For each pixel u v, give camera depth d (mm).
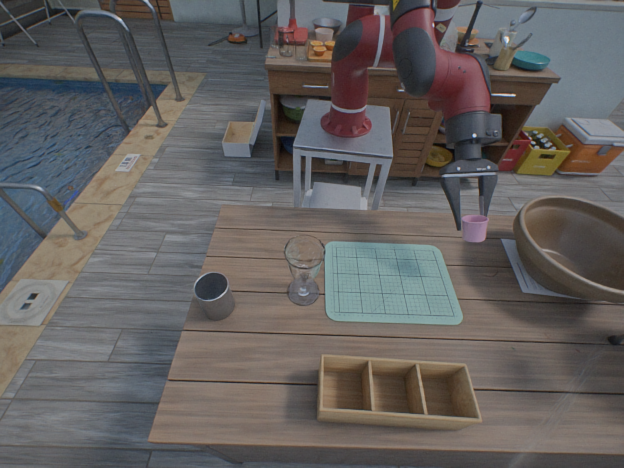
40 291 1466
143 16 4539
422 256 745
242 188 2041
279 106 1994
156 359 1279
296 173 1186
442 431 502
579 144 2099
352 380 544
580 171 2250
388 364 505
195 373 548
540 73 1535
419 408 467
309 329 612
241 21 4545
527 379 563
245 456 817
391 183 2137
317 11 1826
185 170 2149
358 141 1124
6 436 1082
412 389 502
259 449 672
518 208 2009
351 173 2010
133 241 1700
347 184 2111
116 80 3144
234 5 4397
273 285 678
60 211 1555
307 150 1103
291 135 1838
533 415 523
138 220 1809
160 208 1884
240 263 715
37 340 1313
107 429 1108
